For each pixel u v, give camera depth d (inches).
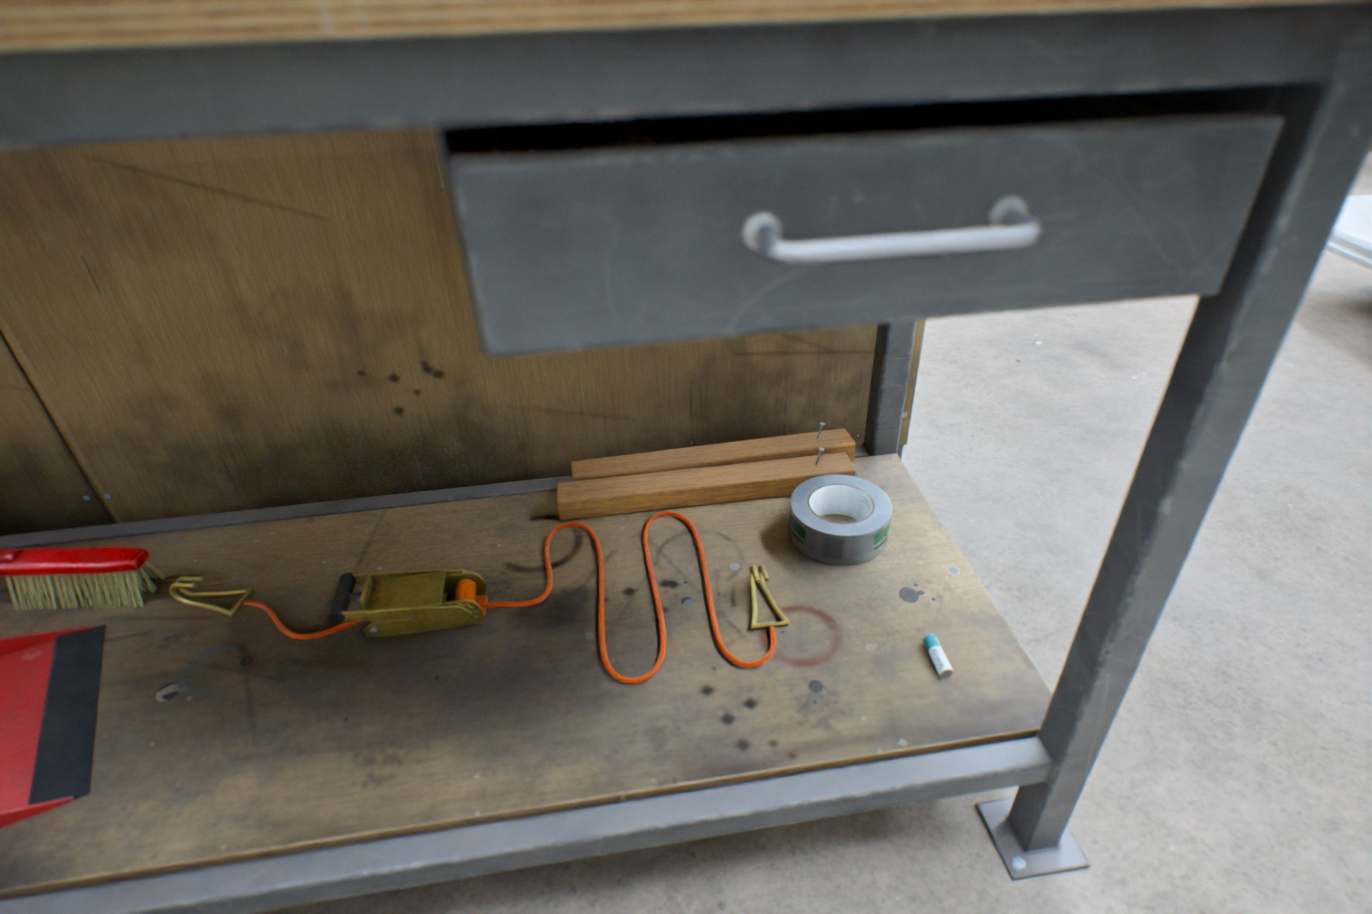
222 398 41.06
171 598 36.51
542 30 12.95
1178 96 18.85
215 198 35.61
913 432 58.60
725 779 28.49
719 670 32.47
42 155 33.58
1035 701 30.92
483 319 15.62
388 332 40.48
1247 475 53.45
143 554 35.78
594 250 15.19
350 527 40.60
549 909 30.74
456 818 27.29
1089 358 67.81
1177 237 17.09
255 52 12.49
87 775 28.88
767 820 27.86
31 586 36.46
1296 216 17.04
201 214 35.89
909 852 32.37
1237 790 34.39
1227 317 18.76
